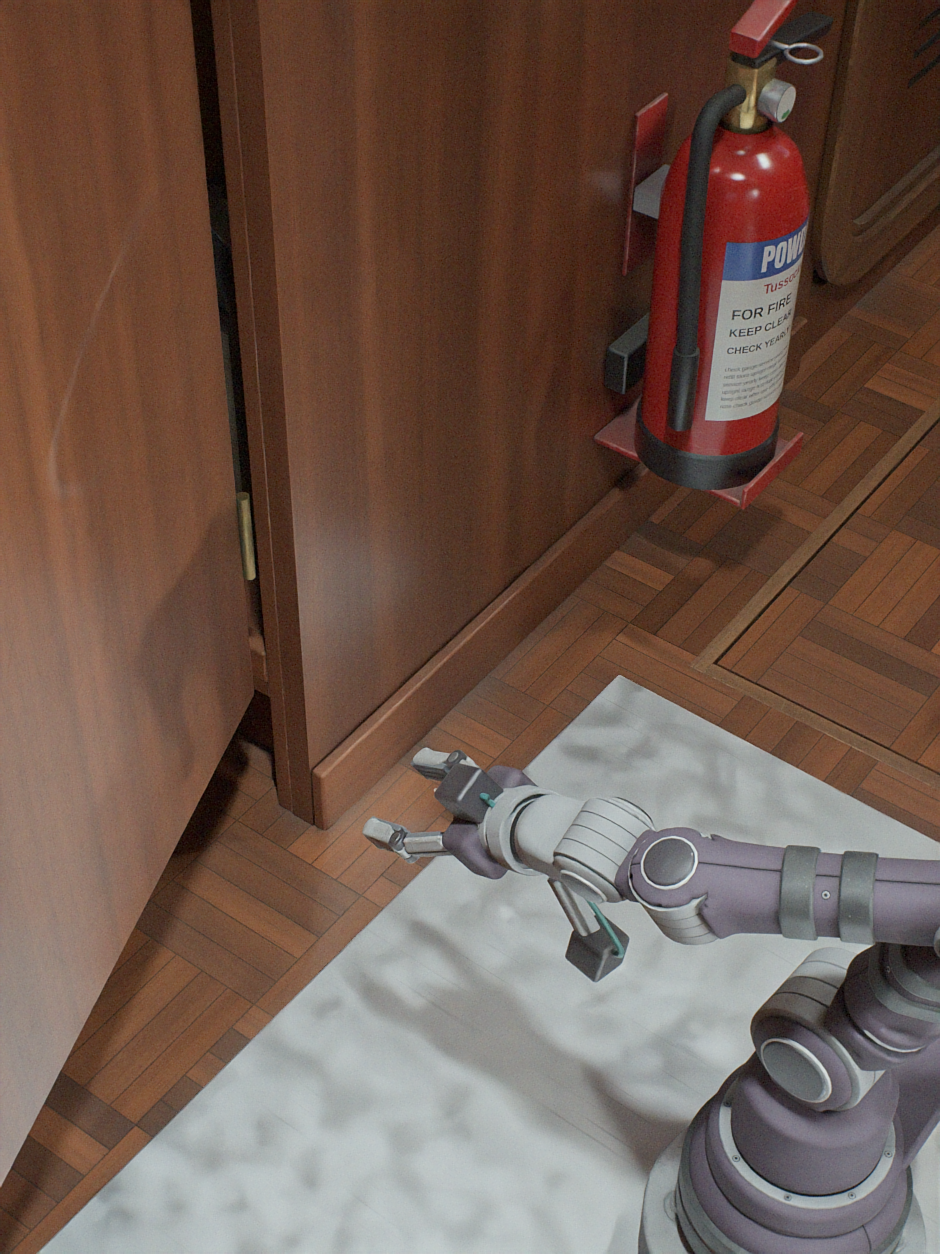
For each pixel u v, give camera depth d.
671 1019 1.360
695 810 1.494
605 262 1.494
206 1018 1.379
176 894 1.456
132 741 1.174
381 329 1.273
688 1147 1.169
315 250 1.173
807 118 1.690
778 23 1.345
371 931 1.411
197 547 1.213
